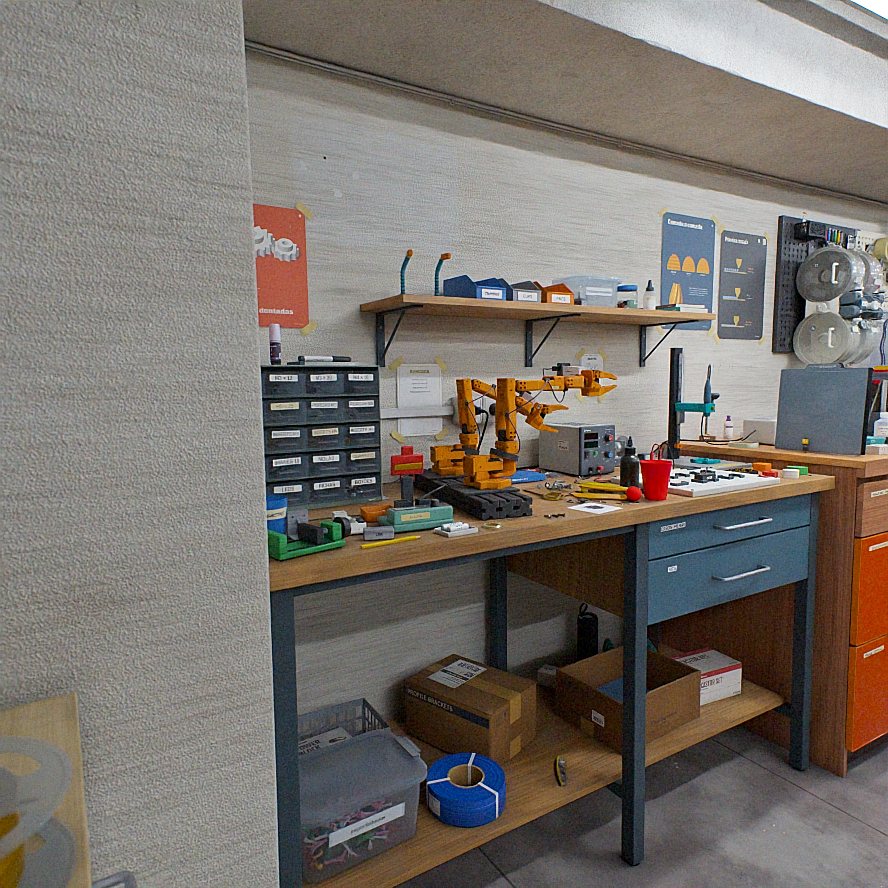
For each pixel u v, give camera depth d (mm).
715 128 2124
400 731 1830
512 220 2000
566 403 2181
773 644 2089
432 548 1166
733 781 1918
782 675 2071
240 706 883
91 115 736
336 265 1712
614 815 1772
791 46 1868
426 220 1842
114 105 747
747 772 1961
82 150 734
